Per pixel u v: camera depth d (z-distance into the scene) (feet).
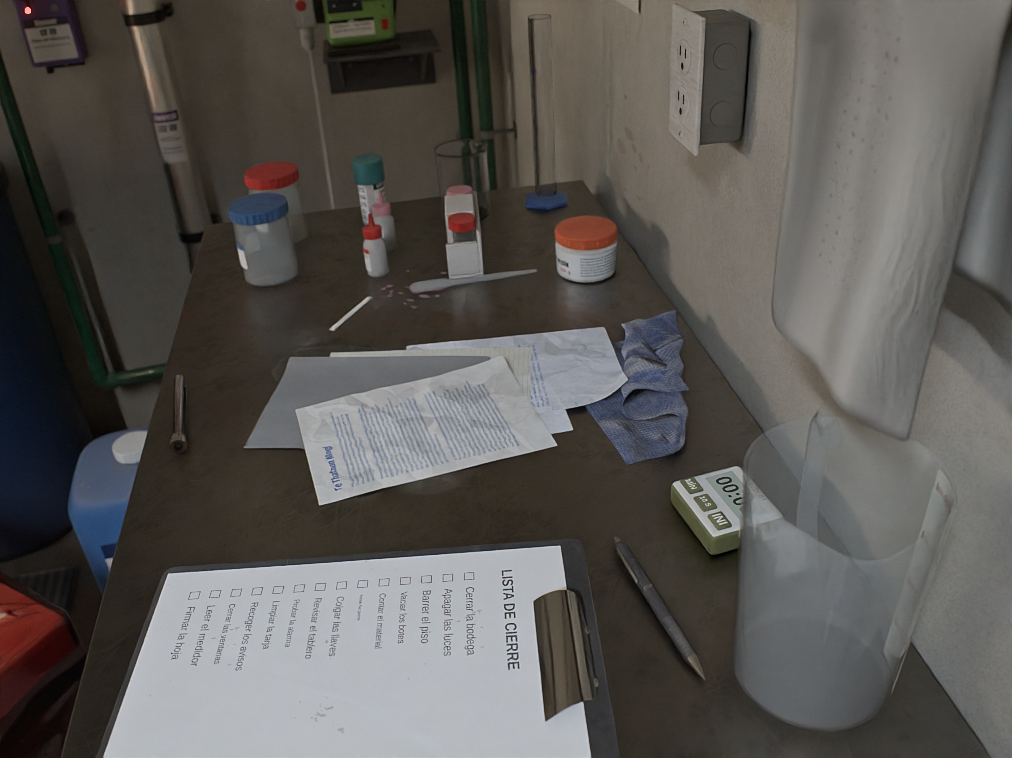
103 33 6.180
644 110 3.476
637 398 2.728
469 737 1.777
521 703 1.839
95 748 1.813
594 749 1.742
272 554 2.278
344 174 7.010
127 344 7.444
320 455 2.612
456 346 3.093
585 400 2.759
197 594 2.152
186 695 1.899
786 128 2.316
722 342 3.003
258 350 3.161
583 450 2.568
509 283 3.483
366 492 2.457
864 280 1.409
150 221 6.938
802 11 1.508
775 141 2.391
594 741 1.757
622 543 2.193
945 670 1.917
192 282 3.666
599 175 4.315
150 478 2.573
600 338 3.086
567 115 4.808
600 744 1.751
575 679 1.829
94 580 6.349
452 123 6.943
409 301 3.406
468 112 6.641
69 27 5.944
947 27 1.134
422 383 2.890
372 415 2.758
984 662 1.771
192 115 6.579
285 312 3.391
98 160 6.628
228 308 3.448
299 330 3.266
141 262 7.097
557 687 1.833
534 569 2.161
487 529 2.312
